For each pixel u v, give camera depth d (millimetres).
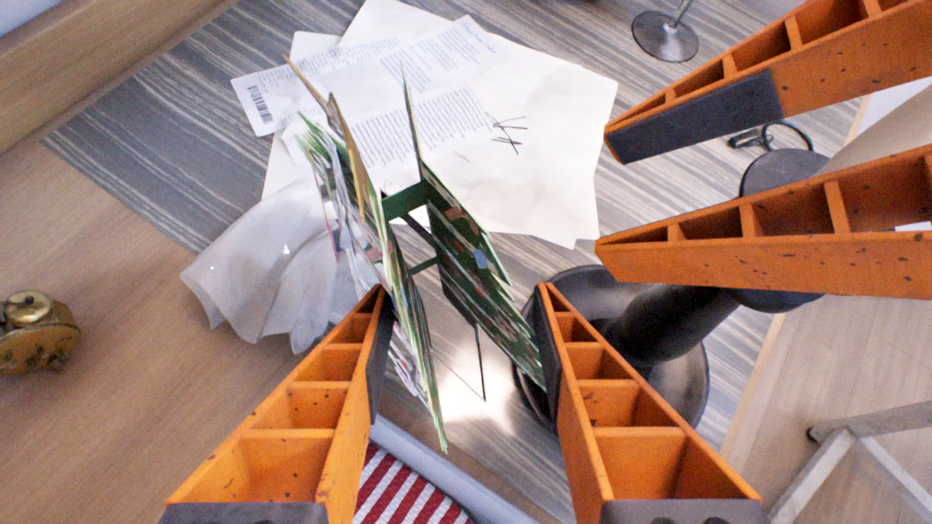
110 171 444
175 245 427
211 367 393
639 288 465
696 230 127
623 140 161
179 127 471
